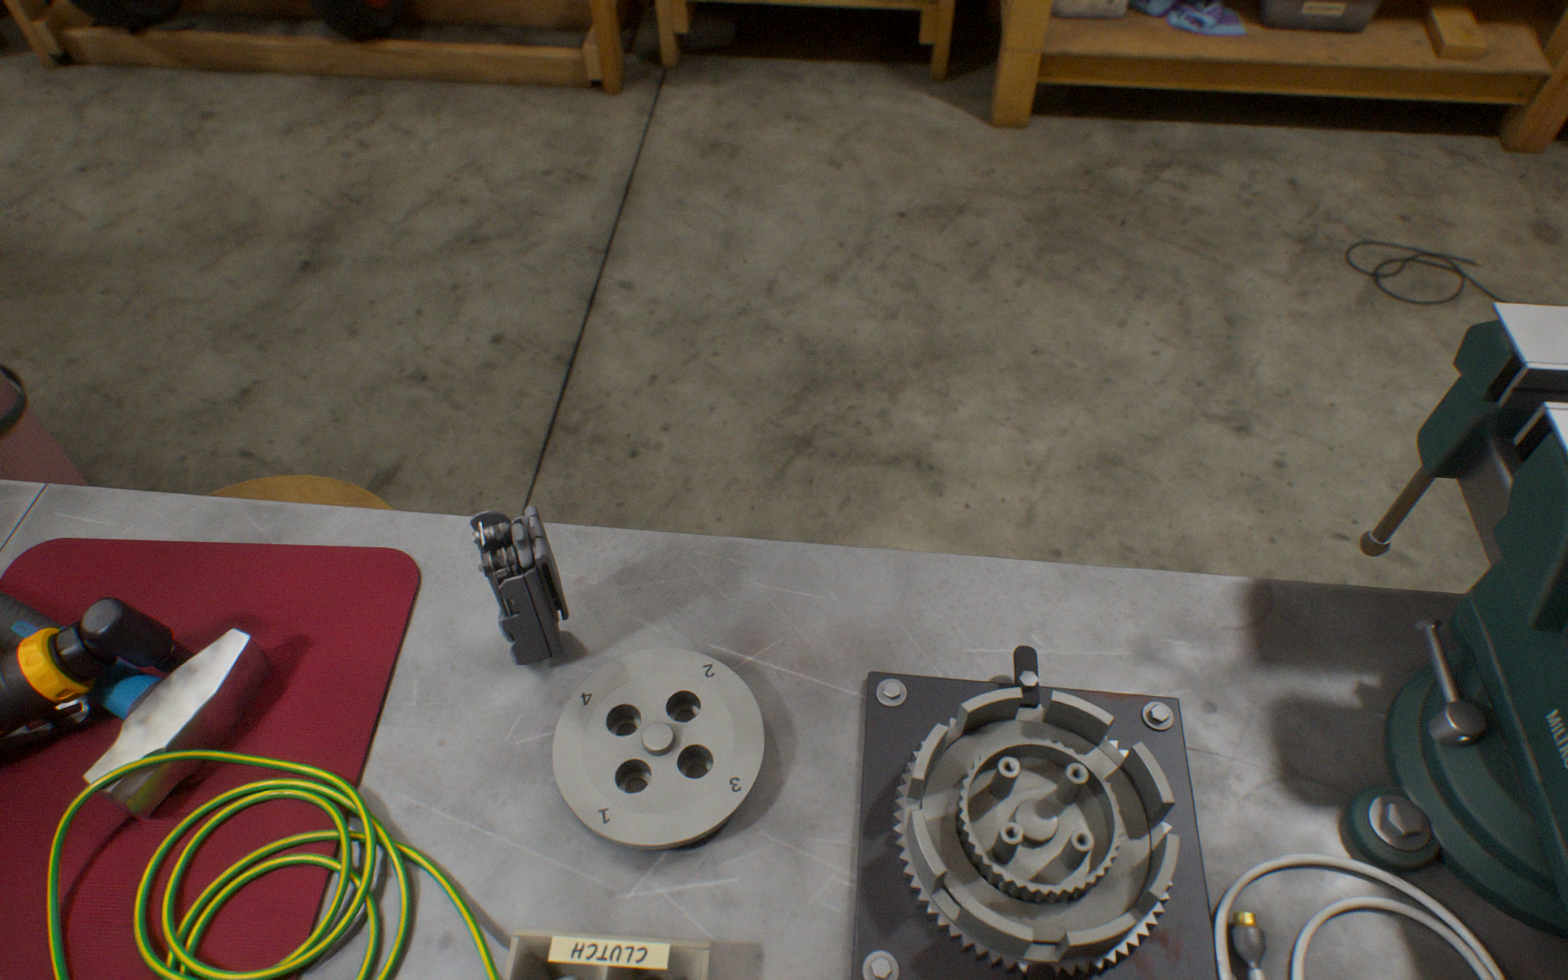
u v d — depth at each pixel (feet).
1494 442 2.083
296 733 2.072
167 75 9.236
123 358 6.999
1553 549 1.704
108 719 2.096
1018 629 2.216
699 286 7.396
